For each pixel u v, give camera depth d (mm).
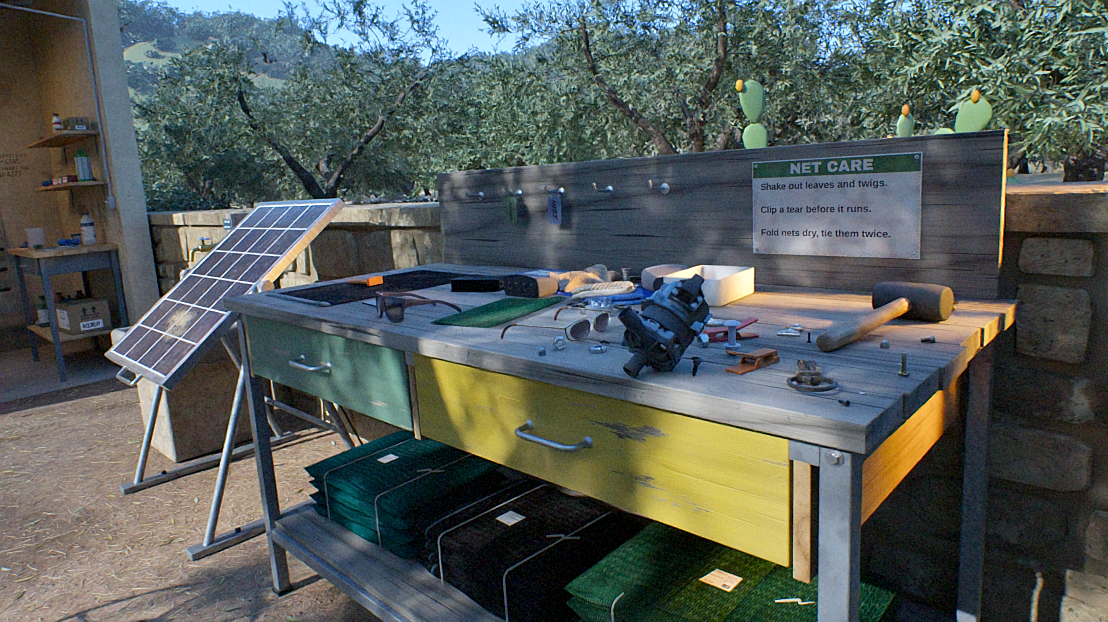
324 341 1487
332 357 1473
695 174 1588
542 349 1024
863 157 1322
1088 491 1219
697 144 9837
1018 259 1227
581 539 1457
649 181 1599
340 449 2998
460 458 1879
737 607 1107
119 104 4377
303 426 3319
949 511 1372
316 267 3073
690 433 851
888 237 1313
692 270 1454
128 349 2472
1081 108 6459
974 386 1223
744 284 1370
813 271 1430
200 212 3973
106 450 3148
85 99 4586
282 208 2743
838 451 720
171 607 1895
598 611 1189
